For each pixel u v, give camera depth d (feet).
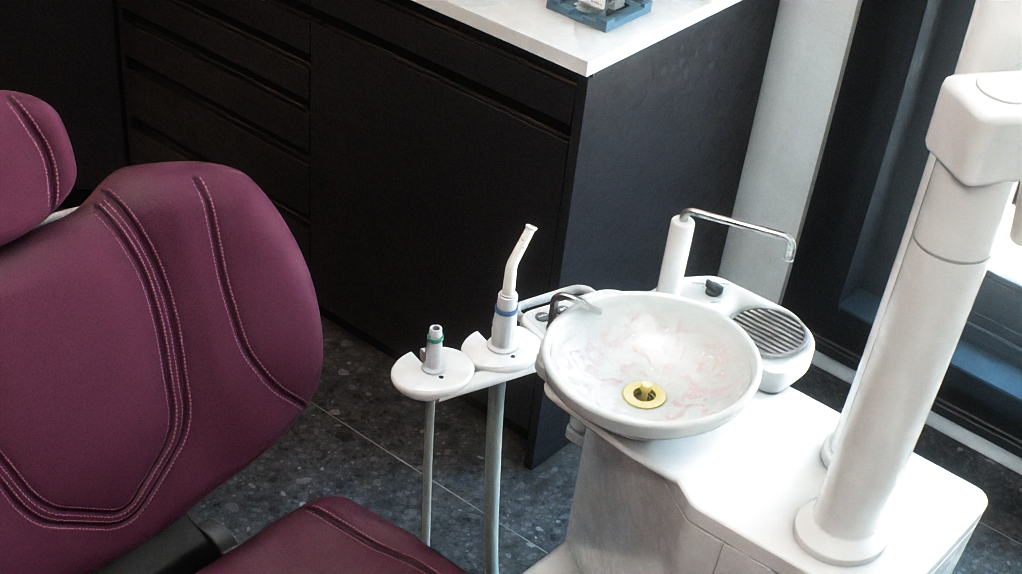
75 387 5.240
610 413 4.936
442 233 8.284
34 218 4.981
